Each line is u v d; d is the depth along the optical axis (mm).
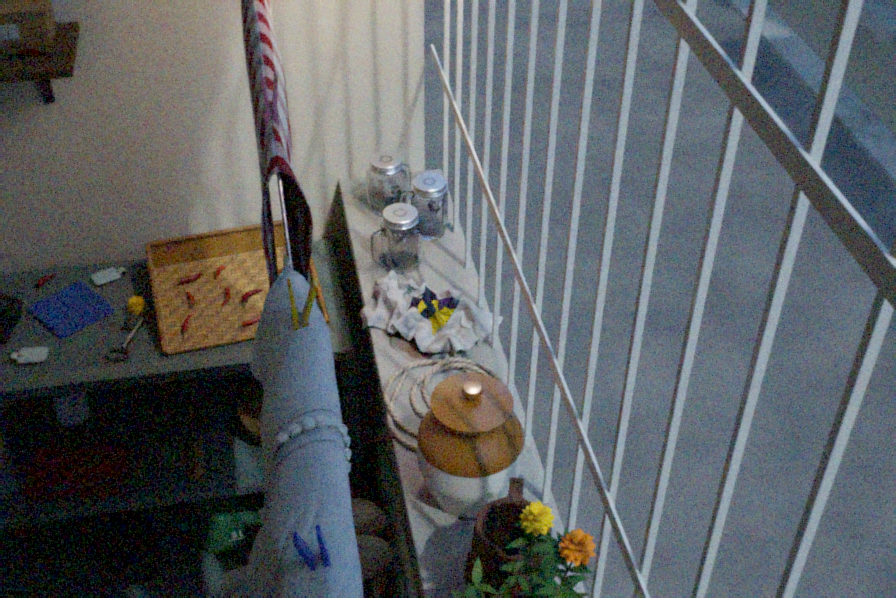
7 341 2267
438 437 1664
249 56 1400
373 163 2308
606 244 1287
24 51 2026
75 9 2135
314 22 2247
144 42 2204
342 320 2344
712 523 1045
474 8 1882
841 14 716
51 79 2216
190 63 2251
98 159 2349
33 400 2669
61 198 2391
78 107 2265
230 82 2295
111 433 2588
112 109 2282
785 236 830
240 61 2270
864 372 746
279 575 741
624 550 1327
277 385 898
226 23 2212
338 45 2289
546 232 1580
